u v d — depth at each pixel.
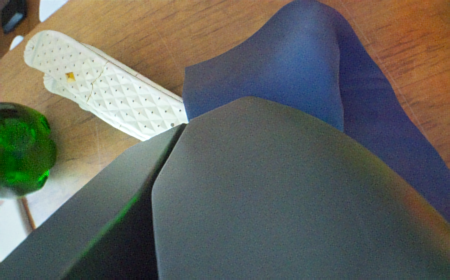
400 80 0.121
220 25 0.149
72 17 0.183
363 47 0.122
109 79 0.106
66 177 0.177
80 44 0.113
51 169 0.182
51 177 0.182
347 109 0.105
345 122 0.098
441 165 0.086
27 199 0.191
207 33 0.151
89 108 0.119
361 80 0.115
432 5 0.116
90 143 0.171
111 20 0.171
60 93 0.125
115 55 0.168
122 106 0.103
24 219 0.187
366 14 0.127
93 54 0.110
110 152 0.166
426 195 0.077
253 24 0.143
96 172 0.169
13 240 0.189
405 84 0.121
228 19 0.147
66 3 0.187
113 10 0.171
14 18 1.263
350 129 0.095
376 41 0.125
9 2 1.282
